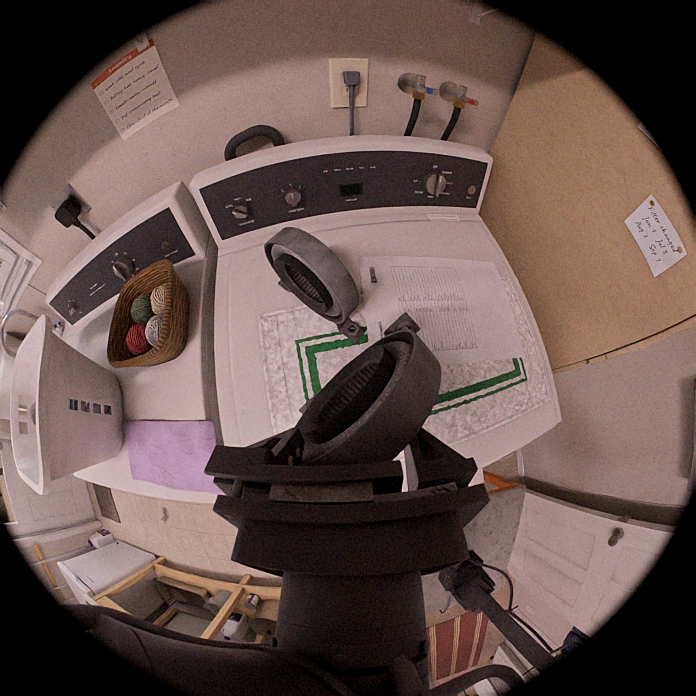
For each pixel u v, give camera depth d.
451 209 0.439
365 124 0.321
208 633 0.315
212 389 0.384
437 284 0.357
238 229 0.401
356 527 0.059
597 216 0.166
